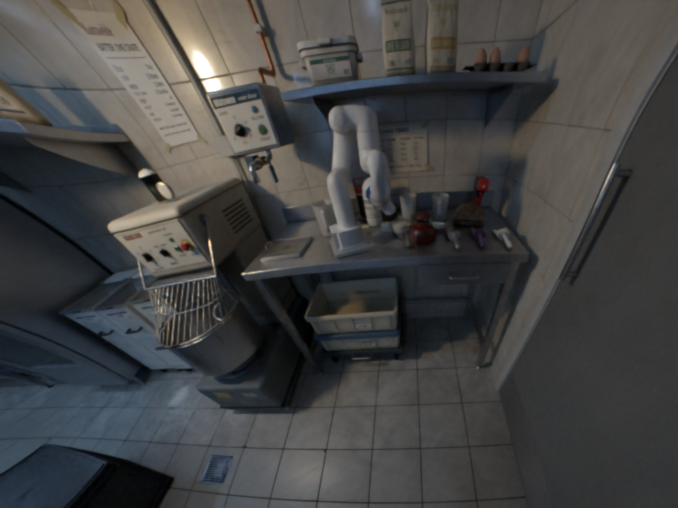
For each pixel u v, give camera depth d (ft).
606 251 1.773
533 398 3.330
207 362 3.356
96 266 4.430
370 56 2.375
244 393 4.065
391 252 3.010
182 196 2.798
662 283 1.300
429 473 3.963
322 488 3.904
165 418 4.953
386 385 5.169
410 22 1.702
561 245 2.403
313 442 4.442
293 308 5.250
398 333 4.683
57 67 2.450
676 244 1.168
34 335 3.599
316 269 3.019
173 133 2.853
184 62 2.315
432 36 1.779
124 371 5.073
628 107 1.284
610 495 1.805
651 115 1.194
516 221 3.451
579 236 1.873
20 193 3.440
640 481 1.504
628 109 1.286
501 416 4.524
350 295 5.280
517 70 1.931
